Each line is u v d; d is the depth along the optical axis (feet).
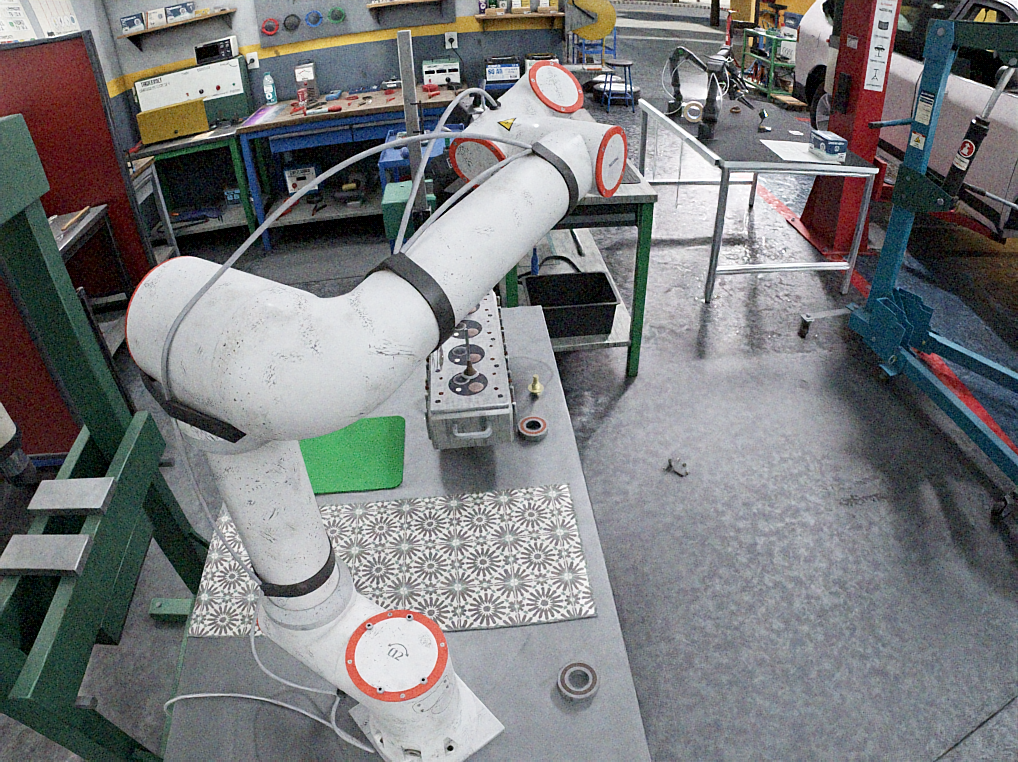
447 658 2.090
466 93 1.756
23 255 3.227
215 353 1.298
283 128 11.499
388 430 4.103
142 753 3.536
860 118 10.723
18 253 3.211
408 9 12.121
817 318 9.499
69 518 3.814
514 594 3.102
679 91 10.827
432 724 2.167
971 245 13.043
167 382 1.437
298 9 11.740
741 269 10.327
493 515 3.522
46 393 6.068
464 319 4.301
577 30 12.596
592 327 8.779
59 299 3.474
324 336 1.303
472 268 1.572
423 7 12.132
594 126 2.007
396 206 8.214
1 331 5.464
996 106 9.088
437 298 1.473
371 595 3.107
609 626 2.937
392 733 2.212
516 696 2.661
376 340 1.355
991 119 9.217
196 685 2.644
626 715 2.558
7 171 2.750
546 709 2.604
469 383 3.737
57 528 3.644
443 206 1.578
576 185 1.909
